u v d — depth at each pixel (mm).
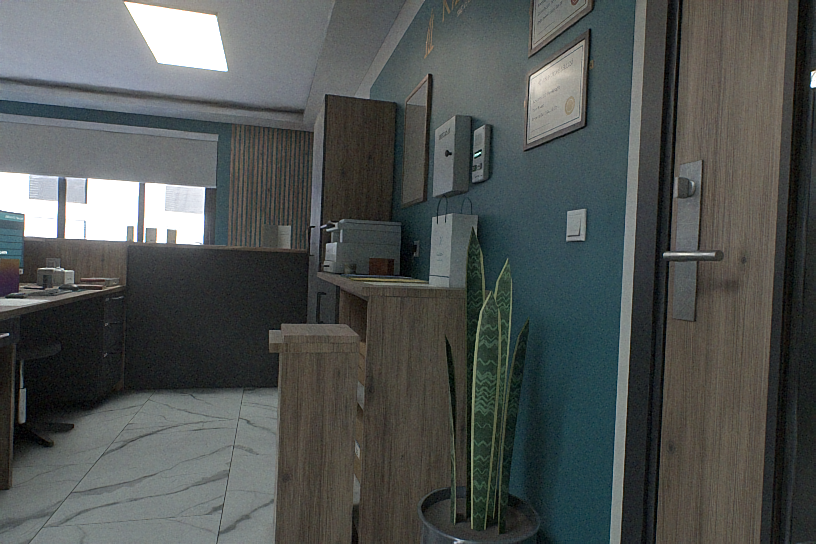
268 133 6662
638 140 1154
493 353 1297
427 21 2795
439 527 1337
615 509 1182
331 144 3283
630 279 1162
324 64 4419
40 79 5614
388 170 3380
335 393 1721
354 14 3494
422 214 2752
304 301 4053
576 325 1356
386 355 1762
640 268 1115
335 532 1733
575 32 1411
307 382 1697
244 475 2378
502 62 1856
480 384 1310
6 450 2136
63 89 5822
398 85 3390
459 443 1837
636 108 1164
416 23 3013
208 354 3883
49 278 3159
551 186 1502
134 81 5548
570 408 1368
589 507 1274
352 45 4002
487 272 1914
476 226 1953
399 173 3275
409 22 3175
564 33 1464
